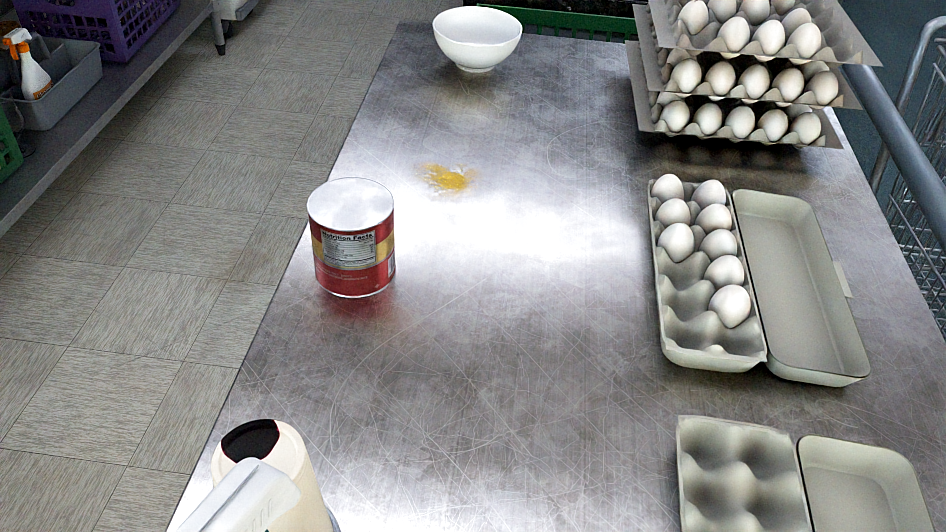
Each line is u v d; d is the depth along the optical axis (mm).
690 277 850
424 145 1060
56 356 1851
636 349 790
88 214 2266
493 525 631
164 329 1937
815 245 909
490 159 1043
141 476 1618
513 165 1035
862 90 1310
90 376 1811
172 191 2374
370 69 3051
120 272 2086
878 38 3558
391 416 708
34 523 1525
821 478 677
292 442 527
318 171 2498
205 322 1963
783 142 1070
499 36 1267
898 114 1225
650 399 741
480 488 656
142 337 1913
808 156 1094
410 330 792
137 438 1689
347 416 705
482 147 1064
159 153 2526
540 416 718
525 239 916
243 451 519
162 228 2236
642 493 661
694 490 645
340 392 726
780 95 1024
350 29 3318
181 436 1699
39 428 1694
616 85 1225
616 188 1007
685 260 858
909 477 660
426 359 763
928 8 3876
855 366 768
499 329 800
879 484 679
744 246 872
